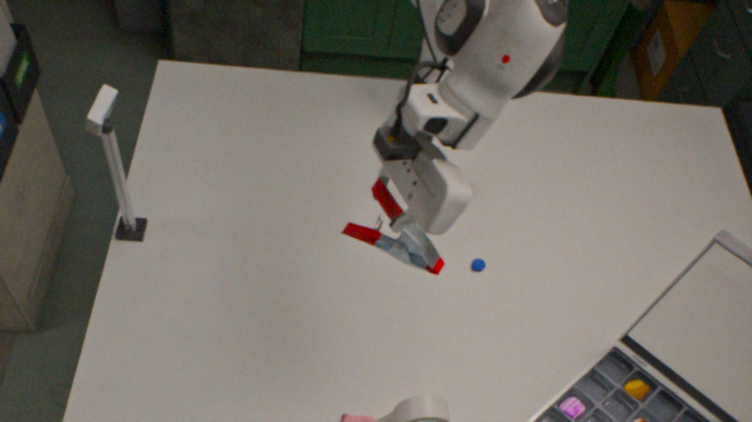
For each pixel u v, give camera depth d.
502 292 1.285
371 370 1.193
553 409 1.159
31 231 2.104
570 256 1.333
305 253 1.315
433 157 0.848
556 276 1.308
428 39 1.253
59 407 2.050
